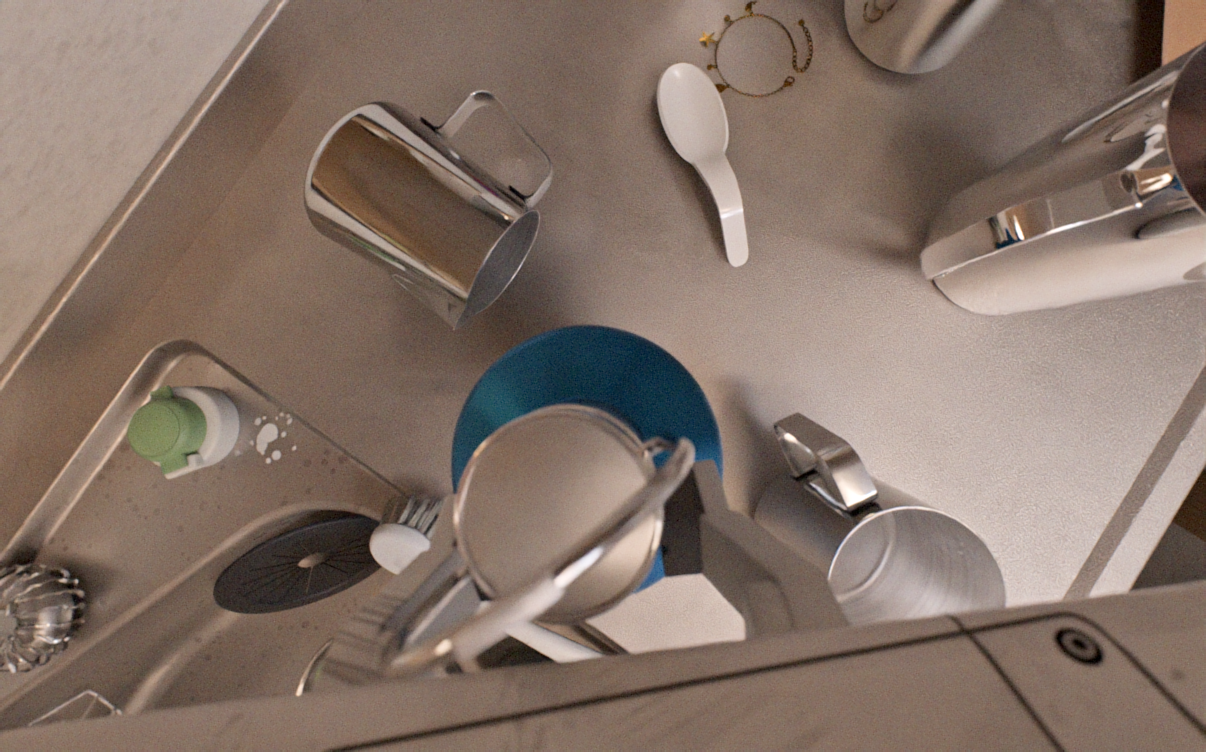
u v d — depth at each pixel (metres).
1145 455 0.326
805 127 0.350
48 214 0.283
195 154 0.324
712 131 0.343
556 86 0.359
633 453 0.076
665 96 0.343
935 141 0.346
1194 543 0.901
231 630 0.522
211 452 0.344
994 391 0.332
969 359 0.335
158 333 0.355
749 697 0.062
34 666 0.332
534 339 0.137
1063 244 0.237
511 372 0.133
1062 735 0.055
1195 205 0.182
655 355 0.134
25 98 0.247
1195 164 0.255
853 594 0.323
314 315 0.352
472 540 0.076
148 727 0.069
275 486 0.359
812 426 0.268
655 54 0.358
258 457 0.361
